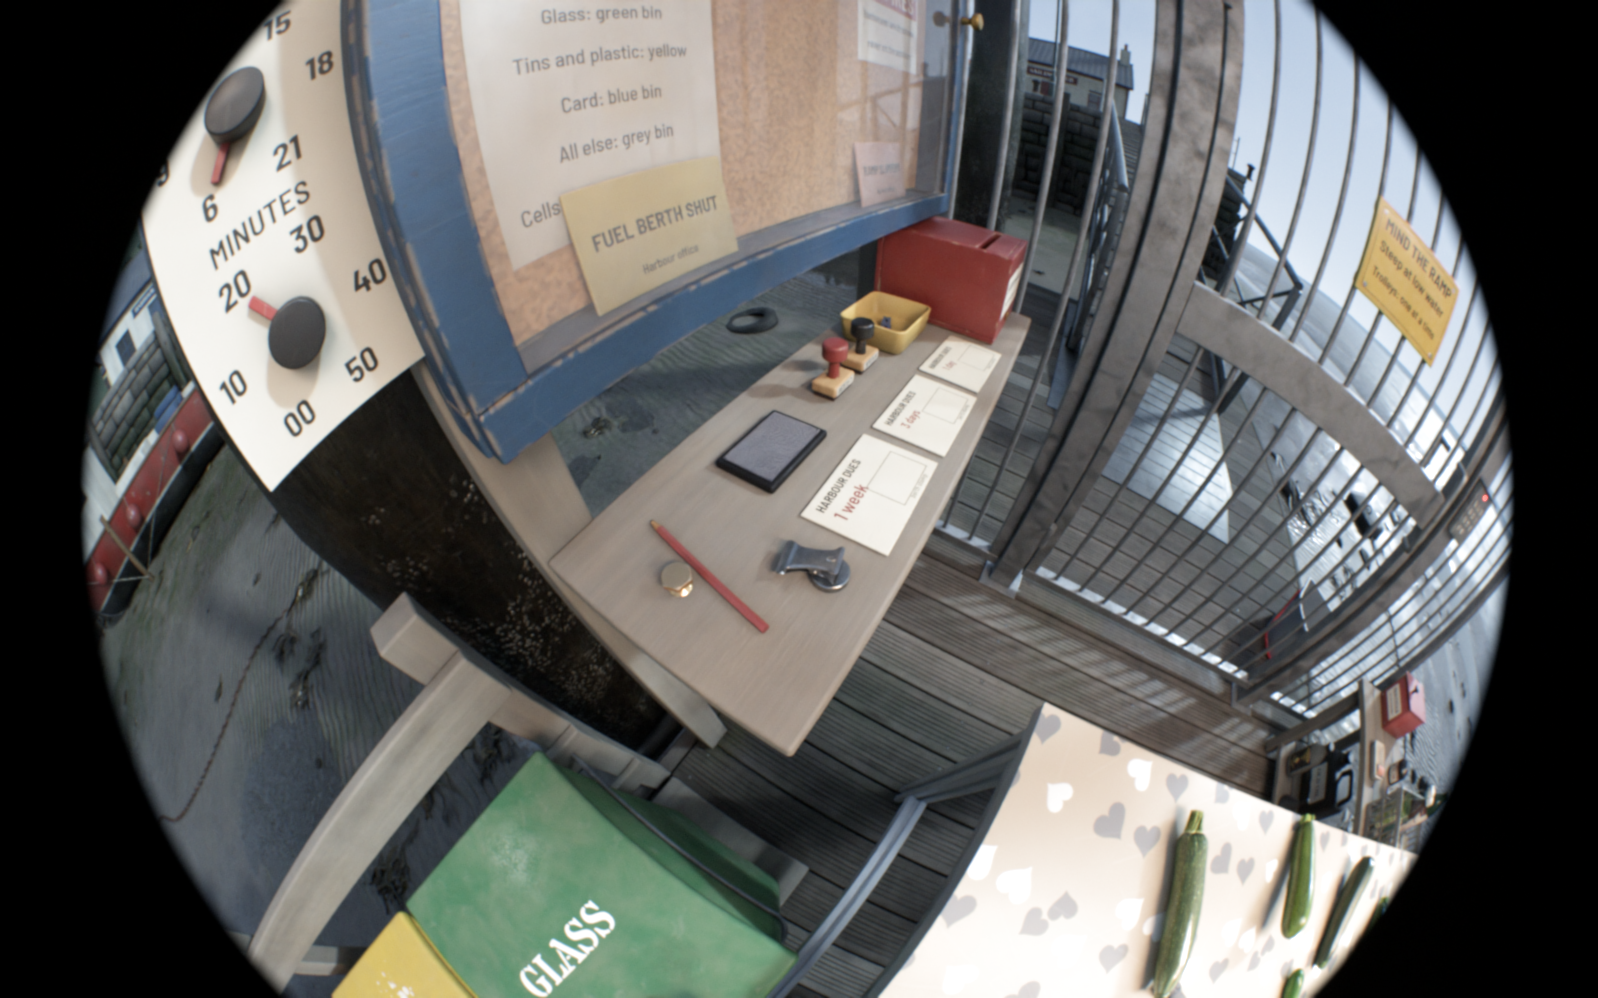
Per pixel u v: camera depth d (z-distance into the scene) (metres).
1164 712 1.009
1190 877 0.195
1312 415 0.466
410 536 0.405
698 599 0.340
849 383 0.518
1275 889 0.139
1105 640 1.212
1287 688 0.916
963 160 2.410
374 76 0.052
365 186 0.100
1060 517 1.095
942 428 0.472
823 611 0.333
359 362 0.148
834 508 0.397
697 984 0.248
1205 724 0.939
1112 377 0.762
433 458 0.399
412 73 0.066
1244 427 0.619
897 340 0.557
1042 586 1.369
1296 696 0.878
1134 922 0.201
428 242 0.122
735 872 0.578
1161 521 1.540
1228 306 0.510
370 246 0.124
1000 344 0.619
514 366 0.194
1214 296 0.521
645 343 0.269
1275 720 0.852
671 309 0.274
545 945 0.252
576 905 0.296
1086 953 0.194
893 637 1.275
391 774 0.259
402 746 0.273
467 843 0.317
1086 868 0.260
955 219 2.786
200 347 0.052
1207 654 1.010
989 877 0.275
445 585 0.475
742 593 0.344
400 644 0.276
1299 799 0.543
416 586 0.442
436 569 0.453
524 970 0.220
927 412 0.491
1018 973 0.198
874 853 0.707
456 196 0.122
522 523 0.322
